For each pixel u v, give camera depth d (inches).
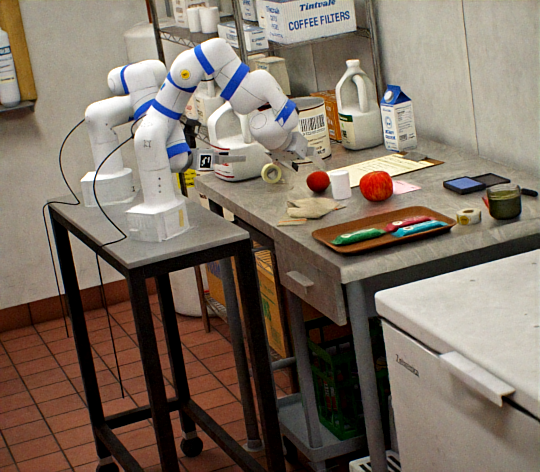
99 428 167.02
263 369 139.82
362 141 166.18
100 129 153.24
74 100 228.57
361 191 143.29
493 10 144.55
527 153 144.79
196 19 194.34
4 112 225.08
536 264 123.21
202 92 198.13
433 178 149.02
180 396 172.00
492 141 151.62
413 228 129.37
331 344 168.42
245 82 134.34
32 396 202.89
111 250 136.93
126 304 237.65
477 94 152.39
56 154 229.53
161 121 140.00
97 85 229.33
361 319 127.09
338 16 172.78
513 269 122.82
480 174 147.76
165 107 140.23
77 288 163.92
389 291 122.05
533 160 143.92
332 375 155.43
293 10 170.62
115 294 238.33
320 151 162.98
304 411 154.25
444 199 140.50
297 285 134.36
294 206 145.70
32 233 231.10
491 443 106.47
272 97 134.29
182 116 208.97
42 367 213.97
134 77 143.81
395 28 168.82
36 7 223.11
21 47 223.08
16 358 219.64
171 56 212.22
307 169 161.22
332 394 164.28
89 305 237.16
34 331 231.07
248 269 136.84
